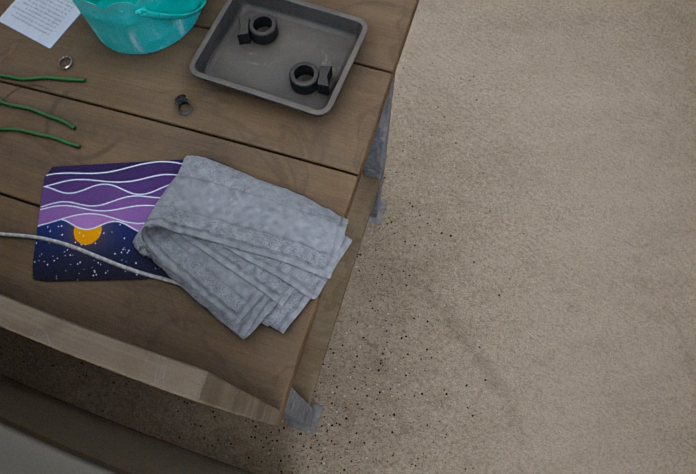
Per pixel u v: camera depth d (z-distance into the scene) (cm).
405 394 146.0
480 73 173.7
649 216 160.2
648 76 174.3
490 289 154.0
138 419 143.7
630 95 172.1
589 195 162.1
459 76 173.3
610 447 141.6
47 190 75.2
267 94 76.2
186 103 79.0
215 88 79.9
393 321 151.5
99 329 69.9
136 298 71.1
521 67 174.5
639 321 151.3
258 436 142.8
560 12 181.2
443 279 154.8
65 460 65.1
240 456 141.3
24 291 71.3
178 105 78.4
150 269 72.0
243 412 46.0
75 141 77.6
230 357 69.0
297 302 70.2
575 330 150.7
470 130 167.9
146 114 78.8
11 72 81.3
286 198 72.6
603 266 155.9
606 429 142.9
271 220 70.7
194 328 70.0
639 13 181.9
